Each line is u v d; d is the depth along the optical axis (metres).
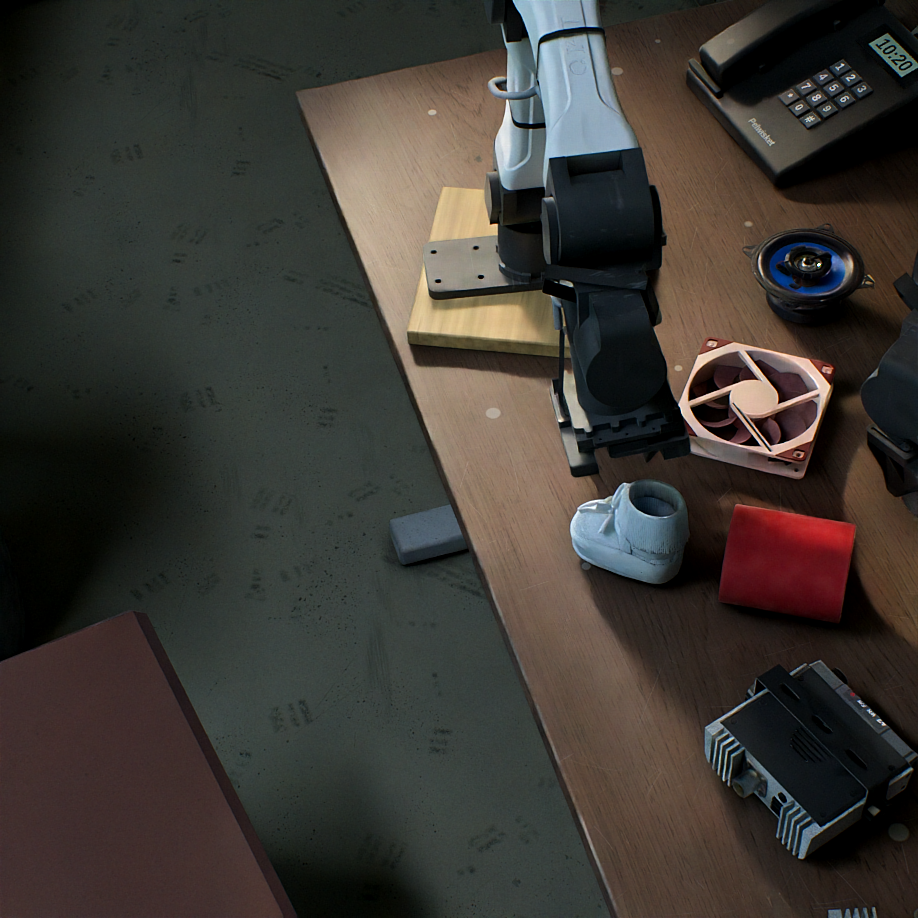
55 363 2.872
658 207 1.401
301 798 2.378
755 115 2.009
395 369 2.841
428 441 1.785
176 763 1.856
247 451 2.747
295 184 3.112
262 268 2.988
